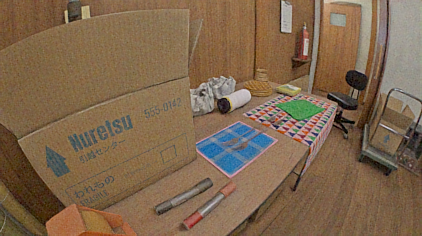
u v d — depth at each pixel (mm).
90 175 260
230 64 1027
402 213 574
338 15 2231
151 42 248
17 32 253
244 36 1012
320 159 1389
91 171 260
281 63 1461
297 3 1312
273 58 1336
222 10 821
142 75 270
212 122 642
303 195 1072
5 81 100
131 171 326
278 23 1209
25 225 311
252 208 313
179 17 256
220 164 435
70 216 159
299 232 815
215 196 325
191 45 340
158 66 283
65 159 216
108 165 283
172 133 369
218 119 661
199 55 852
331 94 1735
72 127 214
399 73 1015
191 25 345
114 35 199
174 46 283
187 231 273
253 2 941
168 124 353
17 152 373
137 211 309
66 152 215
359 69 2336
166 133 358
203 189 350
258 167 420
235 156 460
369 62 2092
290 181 1215
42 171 184
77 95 202
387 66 1134
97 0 430
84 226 152
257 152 469
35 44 119
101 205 292
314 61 1975
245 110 723
